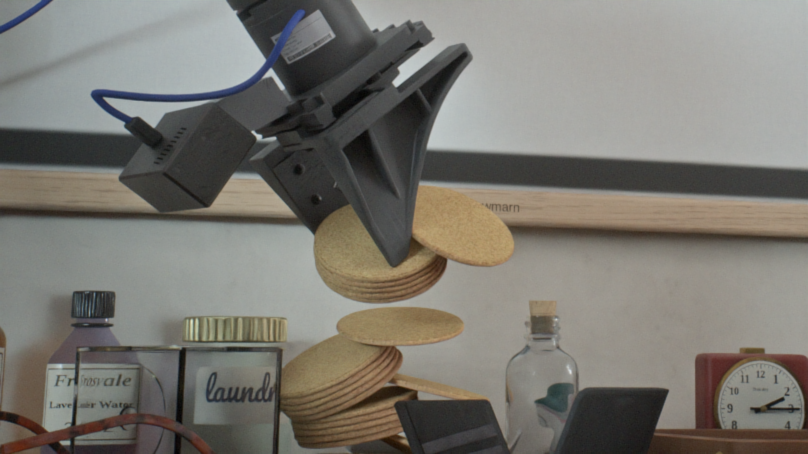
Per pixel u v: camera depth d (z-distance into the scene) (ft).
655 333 4.477
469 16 4.382
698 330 4.519
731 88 4.603
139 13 4.101
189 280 4.096
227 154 3.198
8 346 3.940
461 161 4.314
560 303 4.401
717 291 4.555
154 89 4.085
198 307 4.094
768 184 4.595
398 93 3.304
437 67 3.351
